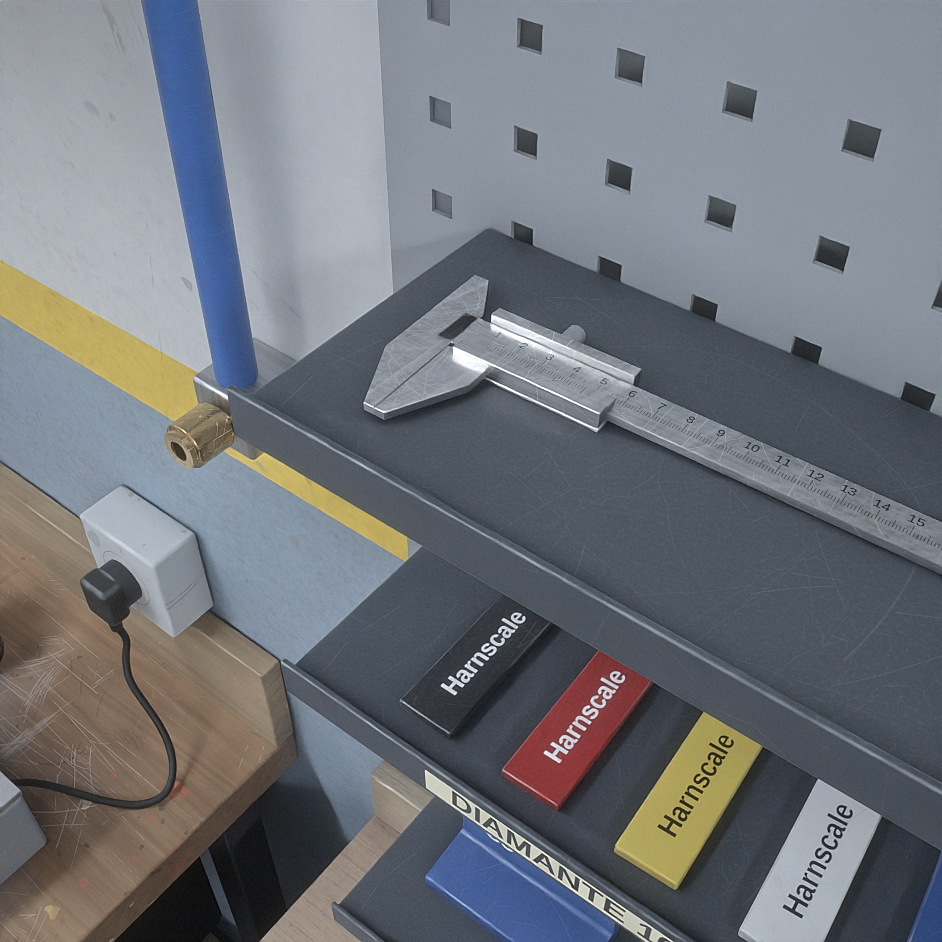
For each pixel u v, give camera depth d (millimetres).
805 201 326
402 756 407
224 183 491
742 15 305
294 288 546
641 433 326
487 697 425
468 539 296
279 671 836
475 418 335
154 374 696
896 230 313
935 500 310
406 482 315
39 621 979
